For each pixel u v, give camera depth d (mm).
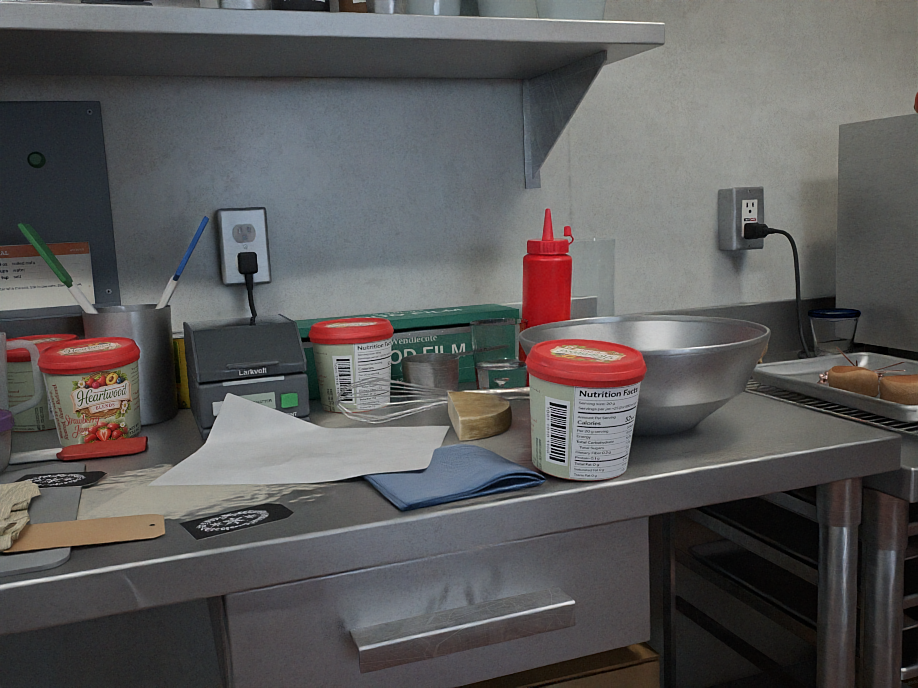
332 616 741
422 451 933
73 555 689
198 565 684
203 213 1301
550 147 1395
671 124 1556
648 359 871
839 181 1567
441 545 754
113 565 665
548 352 831
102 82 1233
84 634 1316
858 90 1688
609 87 1505
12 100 1197
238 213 1273
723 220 1597
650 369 877
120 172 1255
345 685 752
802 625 1222
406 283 1423
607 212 1533
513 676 1252
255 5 1027
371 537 731
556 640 820
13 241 1215
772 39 1607
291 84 1322
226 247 1273
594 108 1500
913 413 1044
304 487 836
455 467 844
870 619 1021
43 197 1221
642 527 838
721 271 1631
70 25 945
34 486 829
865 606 1030
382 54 1168
